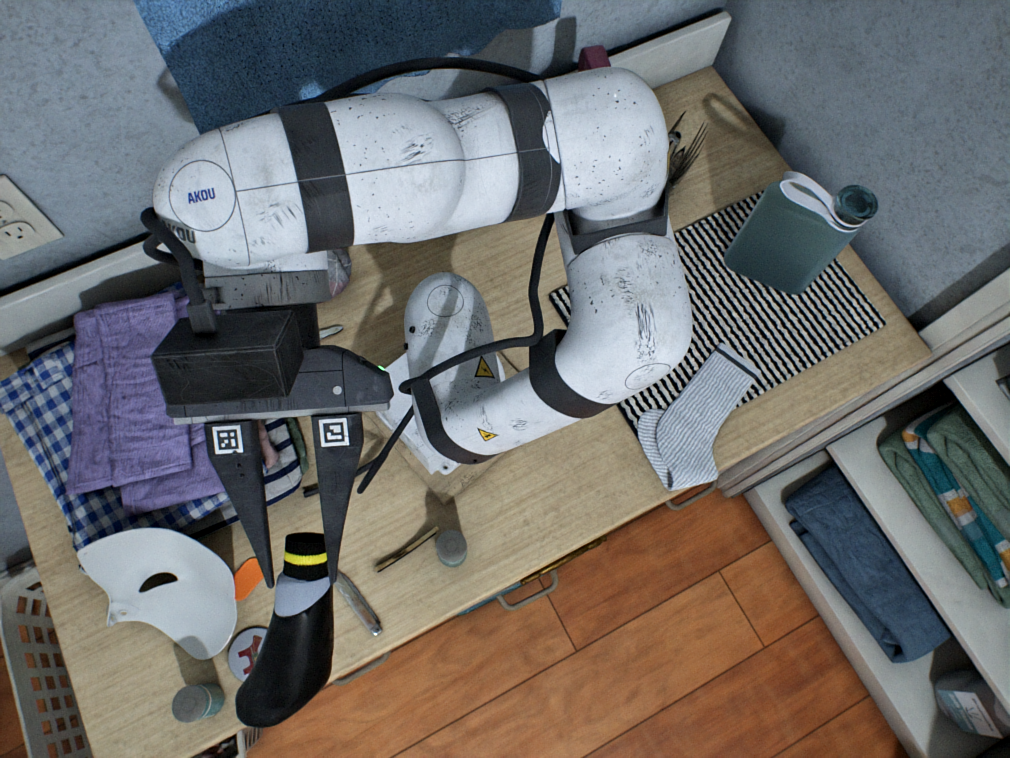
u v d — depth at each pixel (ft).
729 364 3.068
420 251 3.233
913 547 4.166
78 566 2.715
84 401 2.623
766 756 5.245
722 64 3.700
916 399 4.486
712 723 5.308
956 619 4.035
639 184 1.476
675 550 5.734
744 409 3.027
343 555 2.763
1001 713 4.438
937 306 3.114
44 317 2.907
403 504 2.839
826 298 3.208
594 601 5.577
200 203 1.276
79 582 2.695
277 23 1.924
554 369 1.651
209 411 1.563
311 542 1.754
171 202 1.283
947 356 3.115
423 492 2.858
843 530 5.173
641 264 1.566
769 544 5.777
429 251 3.234
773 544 5.778
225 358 1.237
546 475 2.899
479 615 5.511
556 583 4.381
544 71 3.275
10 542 4.872
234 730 2.547
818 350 3.118
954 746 4.952
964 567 4.124
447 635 5.453
